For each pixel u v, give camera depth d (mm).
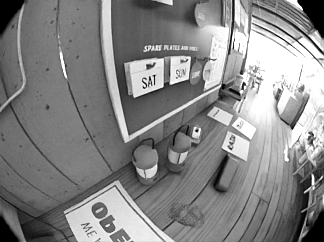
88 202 286
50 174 198
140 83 233
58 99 163
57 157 206
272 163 1203
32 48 70
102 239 194
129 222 258
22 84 85
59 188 234
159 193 344
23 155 120
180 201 321
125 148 384
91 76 194
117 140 339
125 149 386
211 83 585
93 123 252
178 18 226
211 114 685
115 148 349
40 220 134
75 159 253
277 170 1082
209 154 465
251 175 1139
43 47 88
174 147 318
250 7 742
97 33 150
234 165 373
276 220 504
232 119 659
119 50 192
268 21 1191
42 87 125
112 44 174
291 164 1067
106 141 309
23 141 117
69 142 221
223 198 312
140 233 232
